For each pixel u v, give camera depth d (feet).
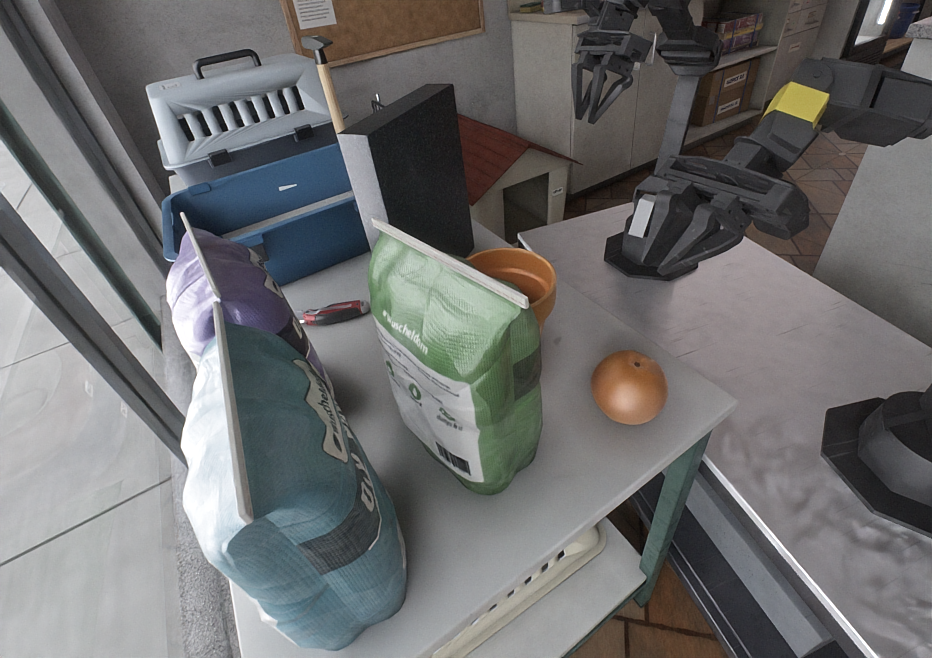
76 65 4.125
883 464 1.878
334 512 0.913
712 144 9.335
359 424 1.887
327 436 0.980
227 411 0.864
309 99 3.880
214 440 0.906
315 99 3.905
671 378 1.896
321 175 3.471
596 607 2.744
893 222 4.063
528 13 6.750
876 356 2.452
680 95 2.924
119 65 4.939
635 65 7.024
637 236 3.195
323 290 2.696
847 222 4.380
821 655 2.295
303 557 0.953
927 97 1.229
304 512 0.842
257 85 3.638
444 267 1.250
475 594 1.340
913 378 2.315
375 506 1.082
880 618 1.558
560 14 6.289
